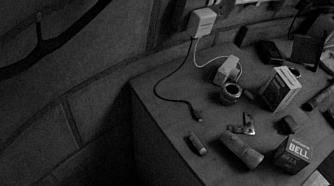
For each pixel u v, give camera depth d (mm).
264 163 541
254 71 671
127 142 720
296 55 791
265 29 749
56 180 484
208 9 441
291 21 820
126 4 312
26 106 246
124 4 308
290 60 811
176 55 575
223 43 681
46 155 388
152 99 498
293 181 550
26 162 318
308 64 856
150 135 558
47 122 336
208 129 523
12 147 247
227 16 528
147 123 534
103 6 216
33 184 380
